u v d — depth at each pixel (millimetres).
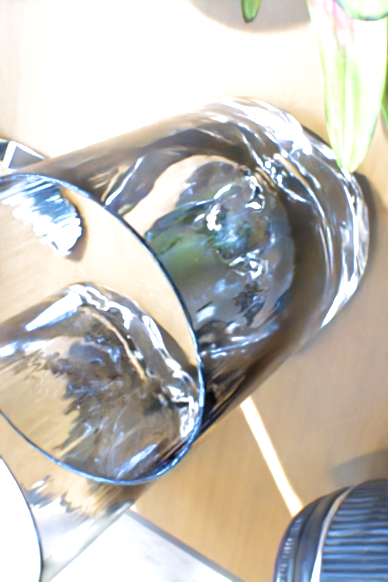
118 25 280
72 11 288
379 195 250
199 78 270
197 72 269
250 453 316
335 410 287
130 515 370
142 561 423
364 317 268
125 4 275
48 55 301
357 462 290
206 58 266
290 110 256
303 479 306
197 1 260
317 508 256
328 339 278
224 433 320
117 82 289
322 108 250
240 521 332
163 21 270
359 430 284
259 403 305
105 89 293
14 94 318
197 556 355
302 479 306
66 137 311
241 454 319
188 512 347
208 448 328
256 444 313
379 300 262
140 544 432
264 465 314
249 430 312
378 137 243
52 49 299
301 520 257
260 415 307
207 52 265
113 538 433
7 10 305
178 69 273
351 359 276
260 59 255
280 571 249
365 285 263
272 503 319
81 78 297
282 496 315
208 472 332
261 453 313
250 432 312
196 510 344
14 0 301
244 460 319
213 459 328
